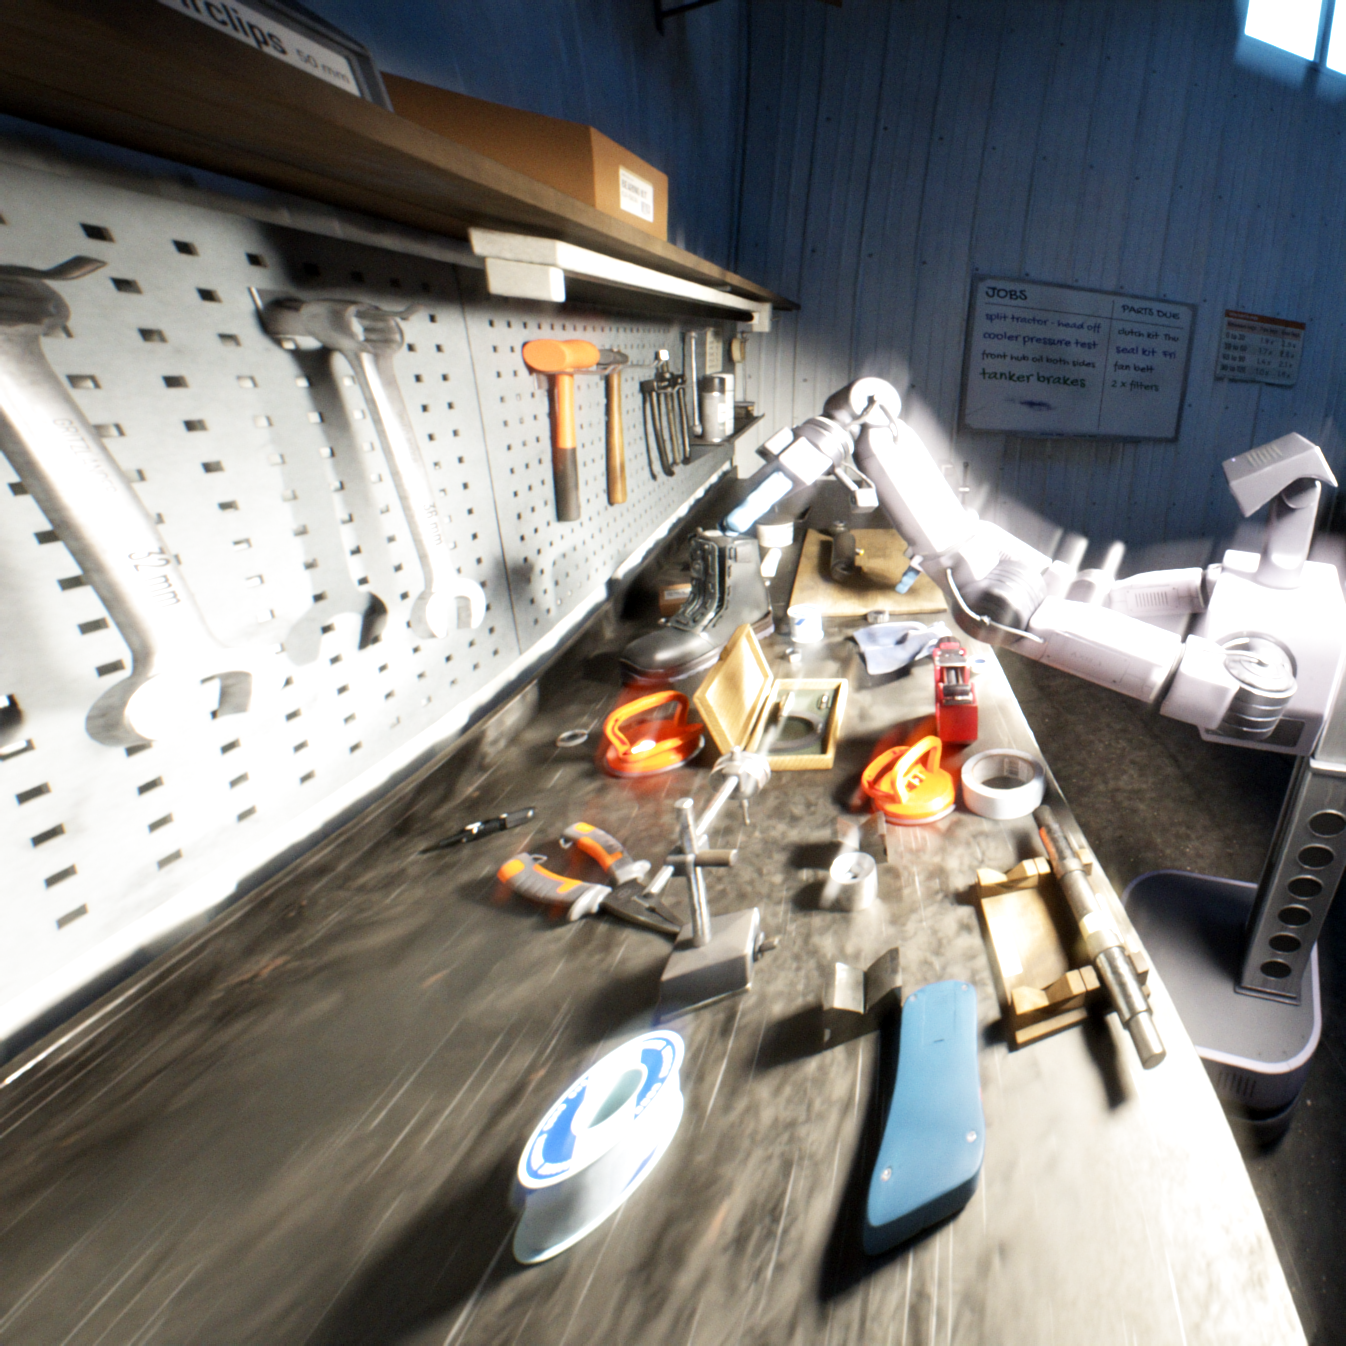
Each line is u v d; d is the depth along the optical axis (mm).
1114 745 2264
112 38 230
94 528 363
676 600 1159
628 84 1153
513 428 740
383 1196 393
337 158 351
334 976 495
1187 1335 356
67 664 398
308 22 301
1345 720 923
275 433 478
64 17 220
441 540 558
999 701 1051
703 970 465
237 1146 417
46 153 442
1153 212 2940
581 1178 365
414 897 550
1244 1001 1047
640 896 549
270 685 429
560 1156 365
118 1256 383
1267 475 828
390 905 544
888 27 2213
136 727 377
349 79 318
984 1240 376
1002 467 2963
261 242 475
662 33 1240
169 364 428
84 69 276
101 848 423
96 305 403
